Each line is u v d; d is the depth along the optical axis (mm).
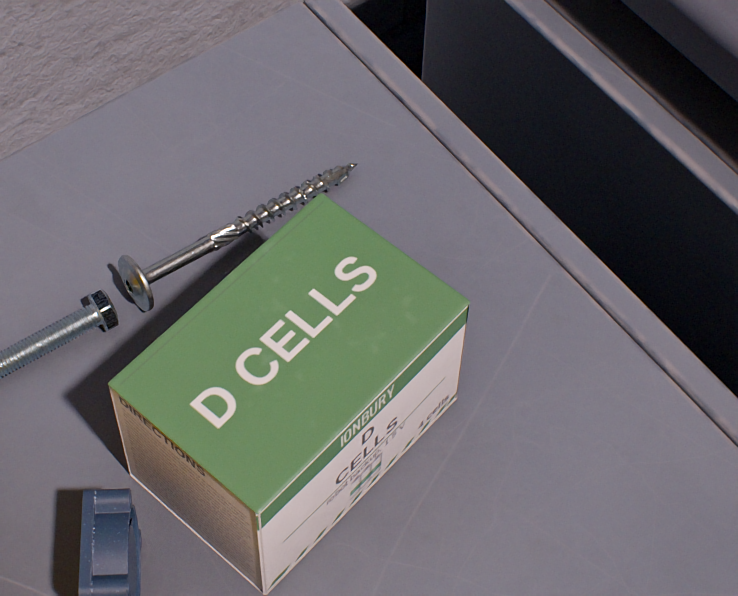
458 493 444
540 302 481
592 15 552
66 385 470
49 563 436
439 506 441
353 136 523
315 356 410
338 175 507
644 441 451
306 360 409
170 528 441
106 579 398
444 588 427
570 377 465
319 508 419
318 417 399
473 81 612
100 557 402
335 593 427
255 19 677
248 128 527
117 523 407
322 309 418
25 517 444
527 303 481
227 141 524
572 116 560
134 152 522
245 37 552
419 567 431
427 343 411
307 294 421
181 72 543
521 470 447
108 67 639
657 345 470
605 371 465
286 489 391
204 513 418
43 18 596
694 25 495
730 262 518
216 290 423
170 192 512
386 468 448
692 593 423
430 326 414
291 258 428
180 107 533
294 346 412
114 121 531
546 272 487
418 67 786
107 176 517
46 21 598
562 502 441
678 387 462
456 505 441
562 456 449
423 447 453
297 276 425
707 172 508
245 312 419
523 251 492
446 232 498
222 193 511
